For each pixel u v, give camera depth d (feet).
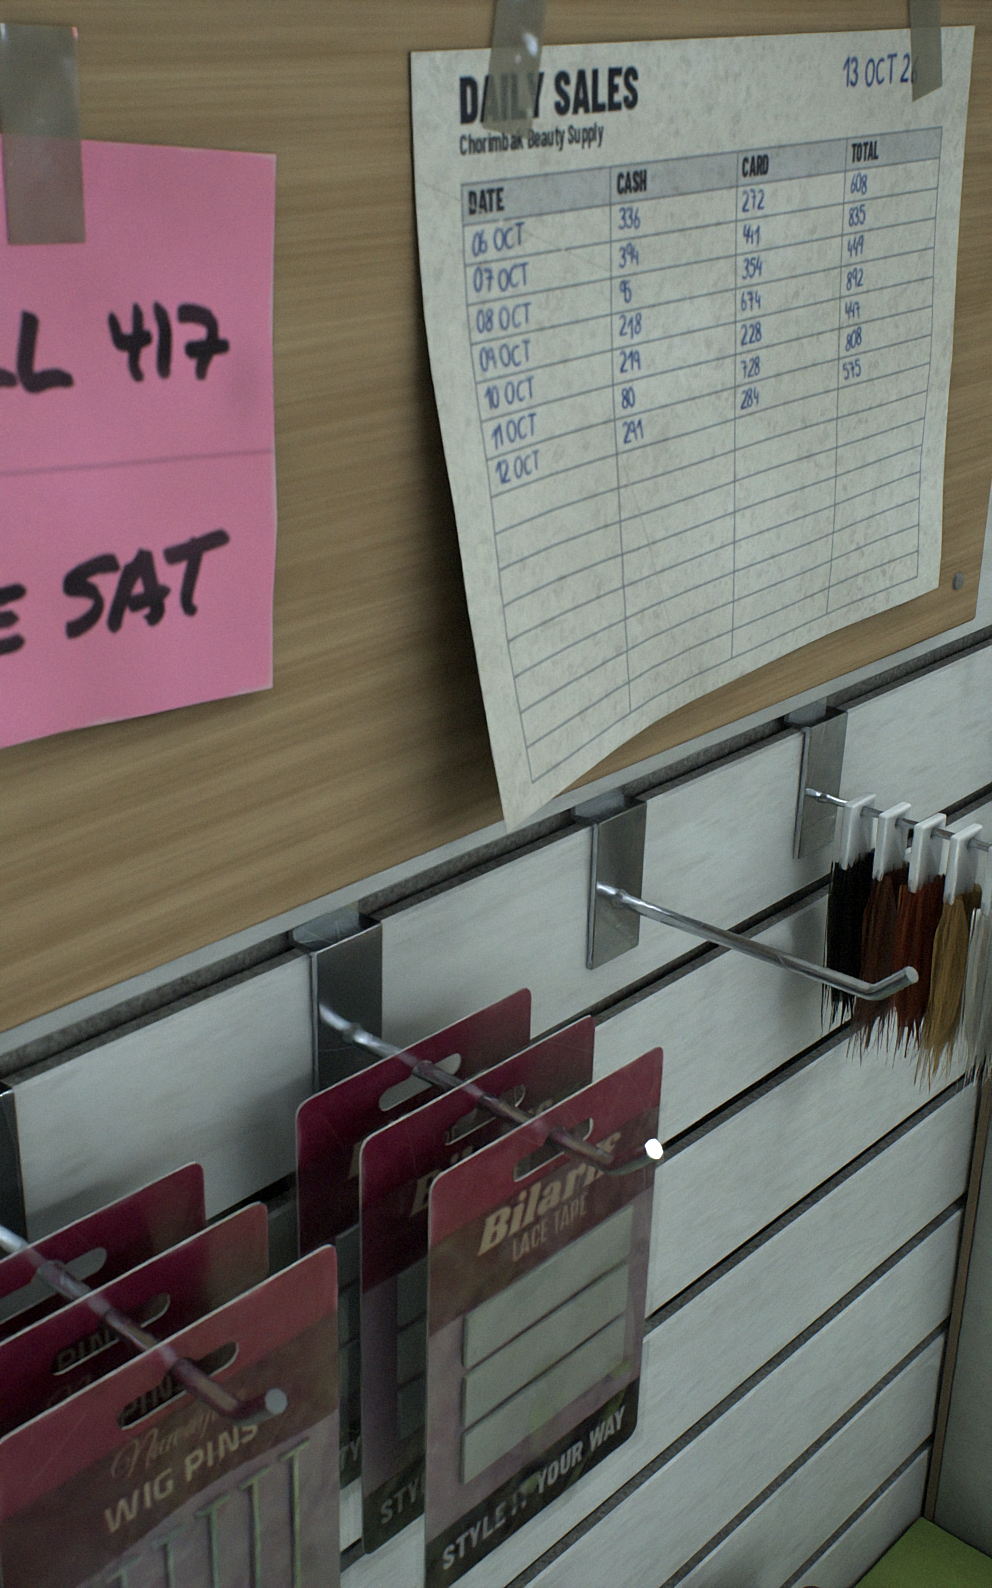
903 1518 3.113
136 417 1.244
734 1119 2.266
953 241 1.995
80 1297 1.289
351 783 1.522
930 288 1.981
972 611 2.289
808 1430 2.704
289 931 1.604
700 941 2.085
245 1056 1.569
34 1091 1.403
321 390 1.377
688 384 1.699
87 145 1.167
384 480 1.453
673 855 1.992
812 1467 2.754
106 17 1.156
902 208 1.904
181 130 1.221
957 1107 2.791
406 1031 1.726
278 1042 1.596
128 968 1.392
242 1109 1.585
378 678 1.511
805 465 1.880
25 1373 1.230
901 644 2.173
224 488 1.317
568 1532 2.325
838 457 1.922
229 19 1.225
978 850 2.079
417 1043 1.579
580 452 1.600
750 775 2.066
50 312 1.178
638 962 1.998
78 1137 1.450
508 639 1.546
